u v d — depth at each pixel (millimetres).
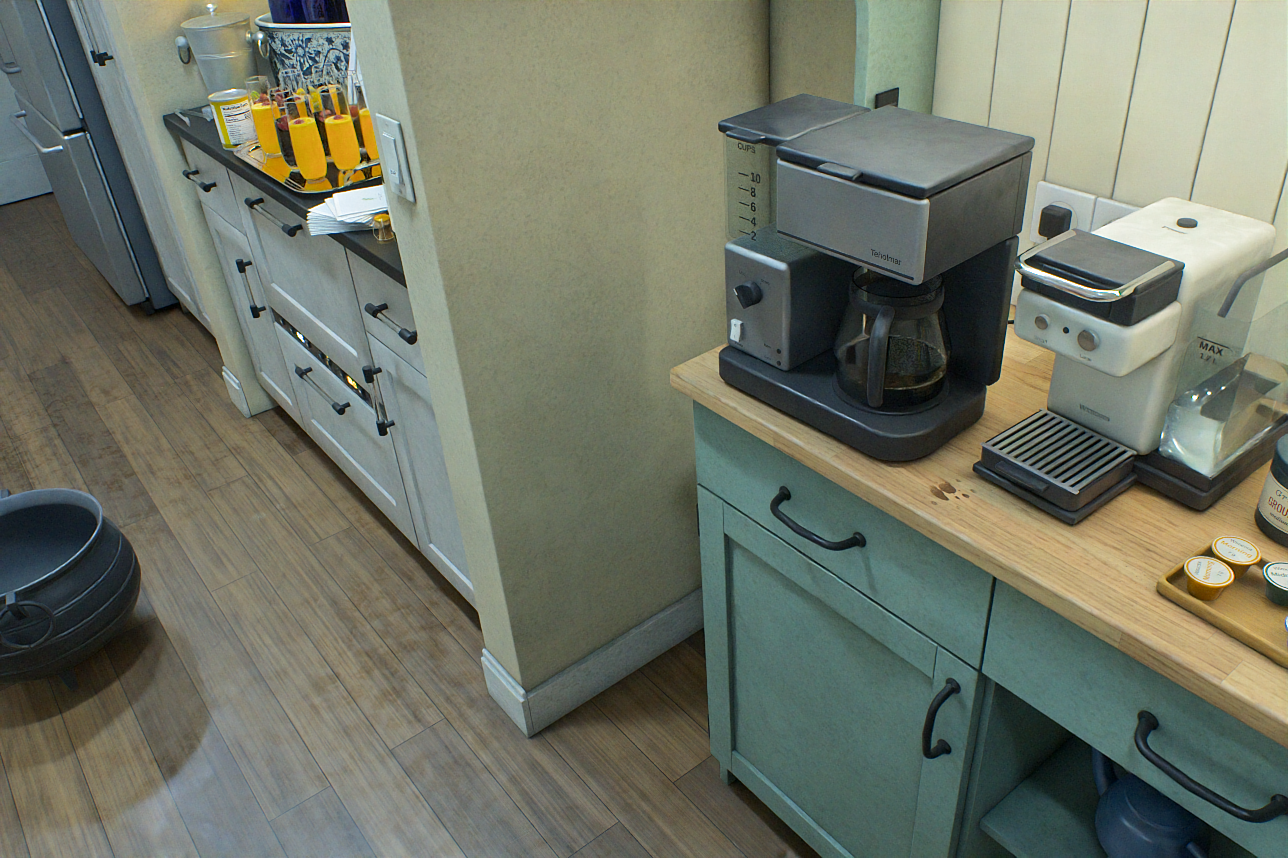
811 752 1553
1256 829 929
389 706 2096
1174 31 1139
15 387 3374
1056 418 1139
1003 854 1466
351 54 2442
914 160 1017
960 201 1008
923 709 1282
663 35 1546
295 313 2404
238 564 2516
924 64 1398
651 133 1607
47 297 3981
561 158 1522
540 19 1408
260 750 2022
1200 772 956
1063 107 1283
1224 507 1060
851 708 1414
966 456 1168
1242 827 941
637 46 1525
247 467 2874
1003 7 1294
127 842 1862
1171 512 1060
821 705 1475
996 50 1329
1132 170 1243
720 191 1750
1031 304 1020
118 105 3171
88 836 1879
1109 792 1253
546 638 1937
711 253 1797
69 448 3027
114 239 3552
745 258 1233
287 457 2903
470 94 1388
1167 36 1148
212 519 2680
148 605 2410
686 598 2151
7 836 1890
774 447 1303
